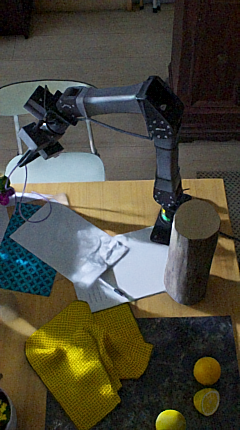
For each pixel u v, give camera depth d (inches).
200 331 53.57
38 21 136.85
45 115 54.02
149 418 48.53
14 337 53.51
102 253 59.23
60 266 58.21
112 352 51.22
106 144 110.34
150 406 49.19
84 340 51.77
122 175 105.29
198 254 48.09
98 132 112.44
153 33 132.98
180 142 110.25
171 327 53.88
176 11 99.68
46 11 139.02
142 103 47.88
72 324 53.61
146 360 51.51
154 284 56.90
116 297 56.04
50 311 55.19
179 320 54.32
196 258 48.57
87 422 48.28
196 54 95.24
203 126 107.95
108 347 51.38
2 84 122.17
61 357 51.48
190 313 54.84
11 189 62.99
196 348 52.50
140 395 49.81
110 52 128.60
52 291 56.57
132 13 138.34
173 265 51.25
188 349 52.46
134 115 115.37
